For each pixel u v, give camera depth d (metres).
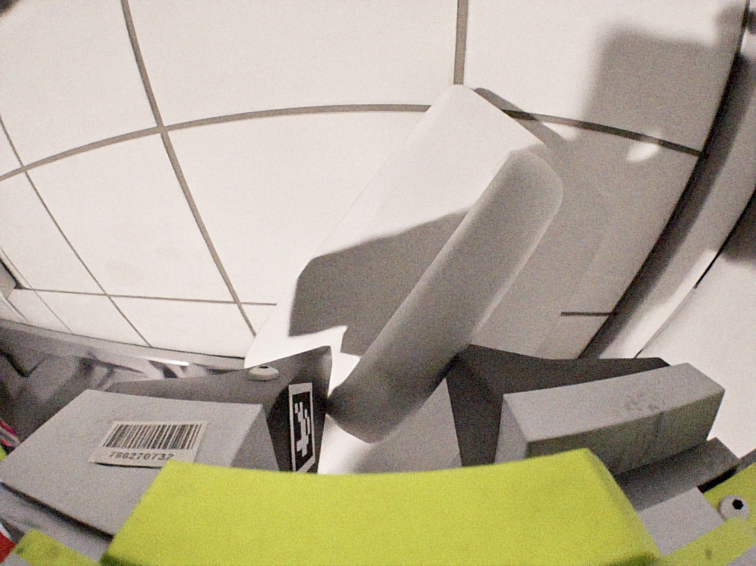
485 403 0.057
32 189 0.185
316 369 0.088
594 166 0.157
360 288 0.118
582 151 0.152
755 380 0.133
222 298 0.269
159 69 0.131
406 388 0.083
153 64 0.129
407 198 0.119
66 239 0.229
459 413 0.081
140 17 0.109
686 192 0.156
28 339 0.382
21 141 0.151
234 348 0.331
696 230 0.158
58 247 0.235
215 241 0.221
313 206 0.195
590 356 0.288
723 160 0.121
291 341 0.118
